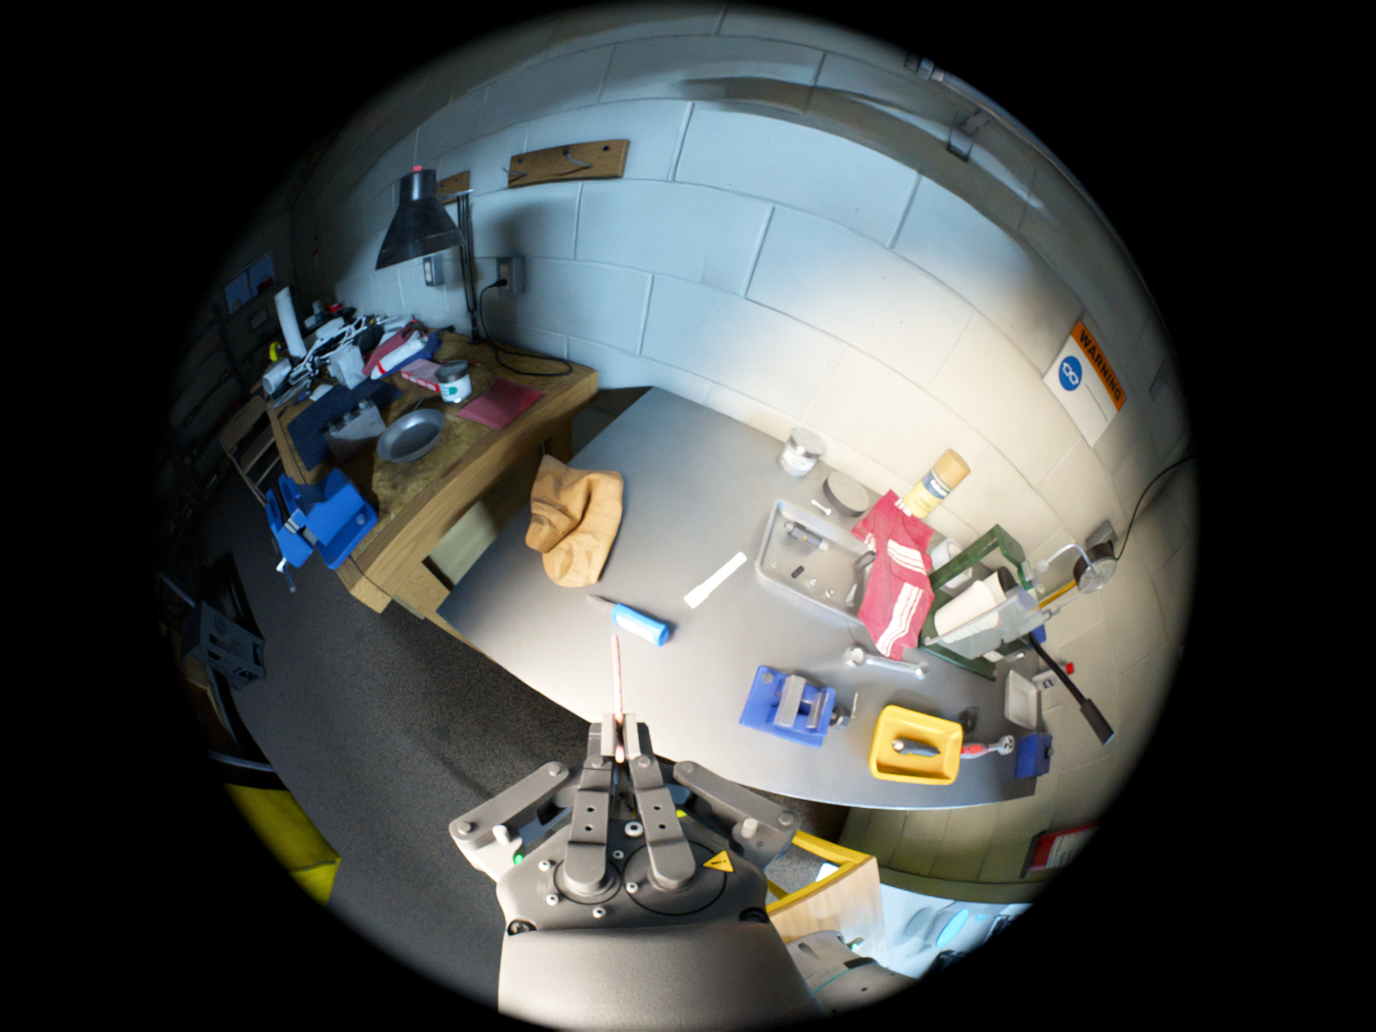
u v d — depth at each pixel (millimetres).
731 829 80
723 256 435
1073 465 294
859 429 569
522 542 401
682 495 509
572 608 363
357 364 611
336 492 288
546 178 355
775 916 162
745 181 308
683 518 481
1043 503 398
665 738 291
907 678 373
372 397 518
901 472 583
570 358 742
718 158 284
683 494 511
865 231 298
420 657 925
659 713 308
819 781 272
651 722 300
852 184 241
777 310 477
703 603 402
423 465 439
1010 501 459
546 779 88
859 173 219
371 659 830
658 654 350
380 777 549
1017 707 334
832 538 515
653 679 331
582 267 535
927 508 502
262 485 974
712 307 520
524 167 331
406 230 167
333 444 356
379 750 621
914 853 391
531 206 429
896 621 402
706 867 54
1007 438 387
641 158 312
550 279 578
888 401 497
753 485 559
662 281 513
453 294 684
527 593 360
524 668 305
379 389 540
